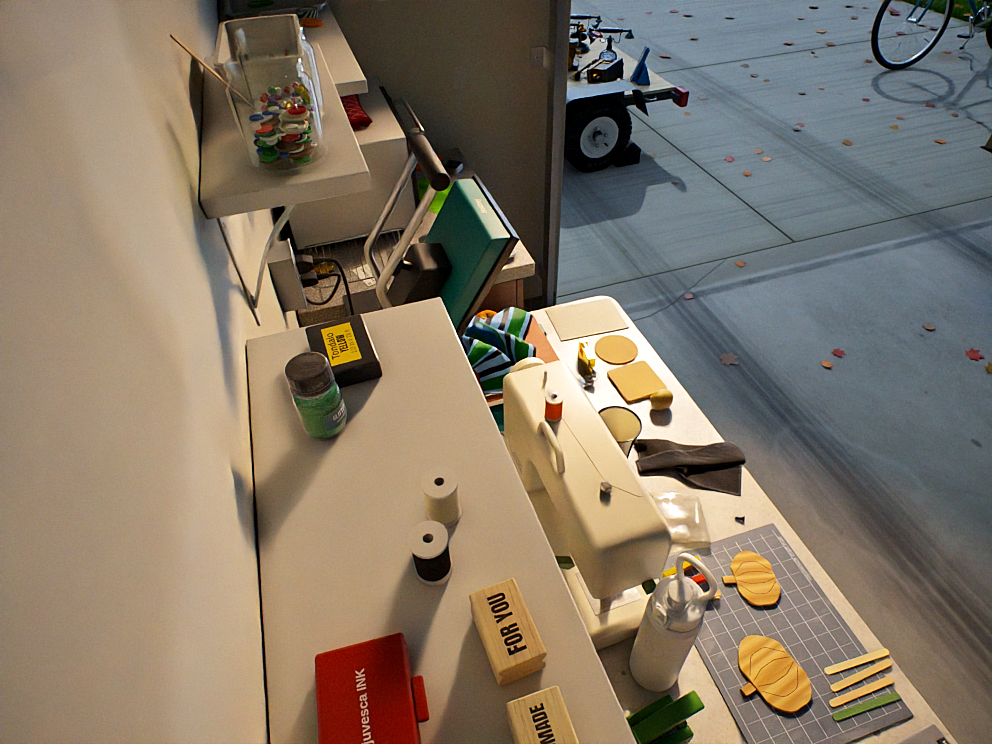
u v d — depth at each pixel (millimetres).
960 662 1654
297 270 1133
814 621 1001
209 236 622
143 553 280
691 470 1223
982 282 2836
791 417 2285
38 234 257
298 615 448
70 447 239
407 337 665
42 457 217
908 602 1775
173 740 262
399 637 416
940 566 1851
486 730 391
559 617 442
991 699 1588
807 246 3082
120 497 271
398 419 581
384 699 388
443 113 1952
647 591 858
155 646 269
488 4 1784
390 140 1453
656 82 3702
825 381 2412
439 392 605
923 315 2680
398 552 482
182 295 460
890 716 900
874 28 4543
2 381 205
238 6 1407
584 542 825
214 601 359
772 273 2927
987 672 1635
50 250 264
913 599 1781
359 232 1585
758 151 3832
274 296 1071
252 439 569
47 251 261
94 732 207
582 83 3720
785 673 940
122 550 260
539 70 1959
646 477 1216
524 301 2583
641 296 2827
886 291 2807
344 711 384
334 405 546
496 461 543
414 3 1721
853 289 2824
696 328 2657
